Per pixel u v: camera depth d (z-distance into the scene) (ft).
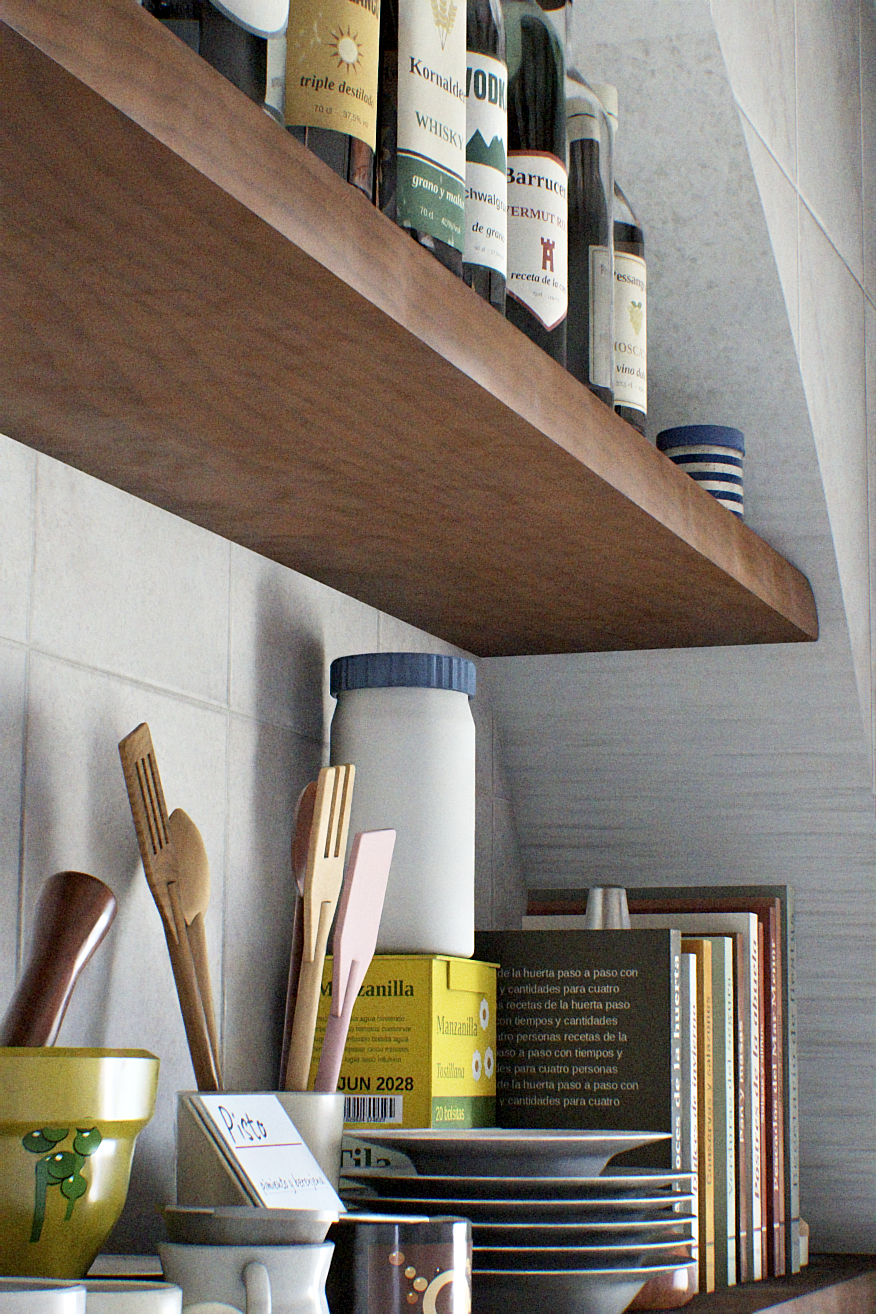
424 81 4.113
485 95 4.426
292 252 3.503
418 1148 4.706
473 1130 5.297
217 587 5.316
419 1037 5.347
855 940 6.896
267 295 3.697
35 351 3.990
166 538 5.101
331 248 3.563
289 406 4.306
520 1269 4.678
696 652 6.676
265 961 5.456
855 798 6.750
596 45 5.546
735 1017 6.139
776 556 6.131
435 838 5.519
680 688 6.742
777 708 6.695
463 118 4.215
